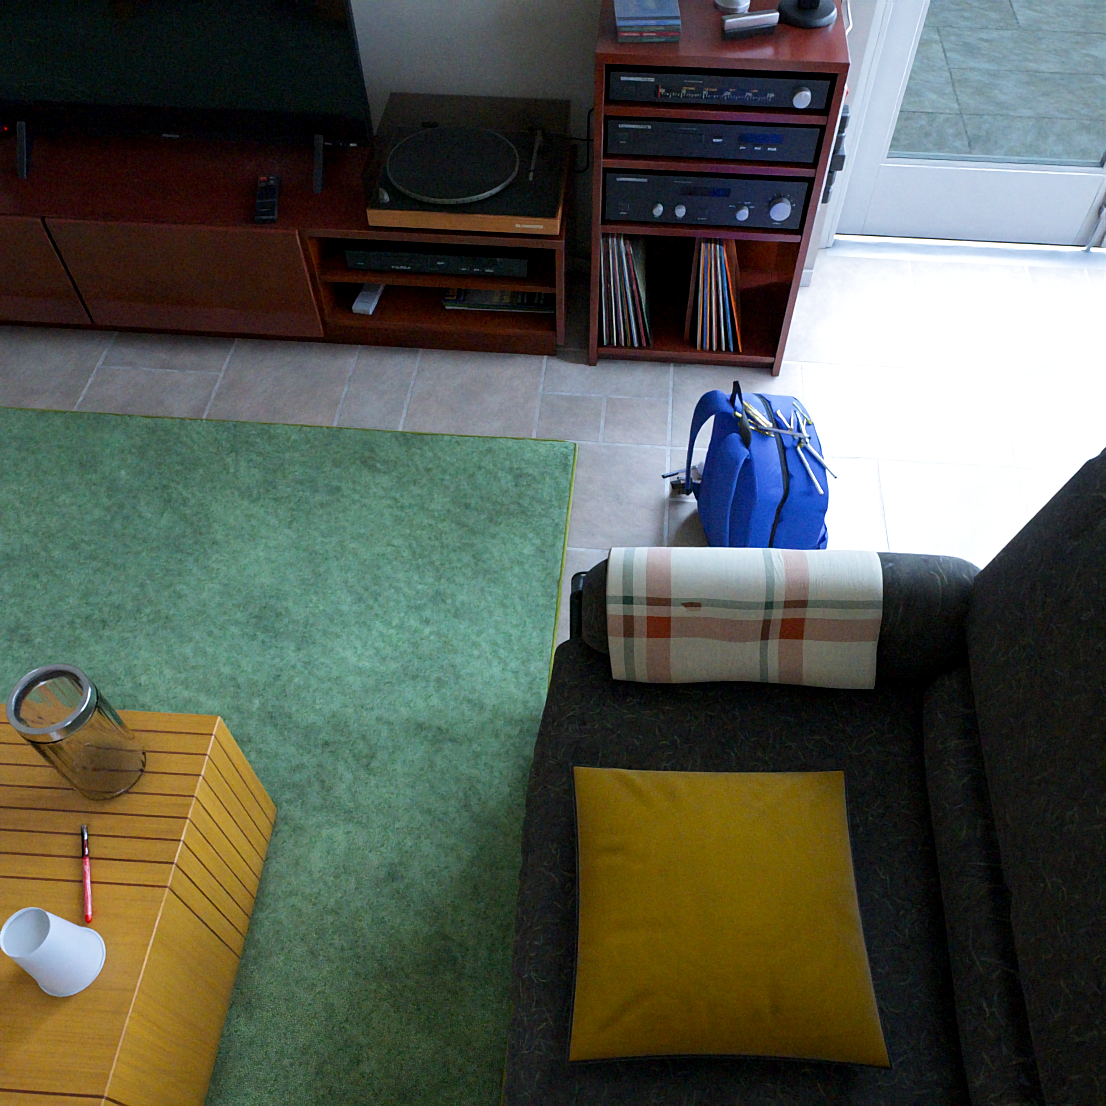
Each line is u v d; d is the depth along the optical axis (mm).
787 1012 1180
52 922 1230
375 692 1988
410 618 2094
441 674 2012
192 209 2287
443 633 2066
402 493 2296
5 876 1400
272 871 1779
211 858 1543
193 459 2356
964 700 1395
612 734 1502
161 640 2061
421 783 1871
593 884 1287
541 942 1331
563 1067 1234
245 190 2330
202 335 2628
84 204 2300
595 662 1576
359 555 2187
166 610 2104
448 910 1735
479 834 1813
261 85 2219
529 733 1932
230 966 1650
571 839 1408
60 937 1241
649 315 2498
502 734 1931
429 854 1792
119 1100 1277
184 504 2280
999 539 2221
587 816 1347
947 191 2722
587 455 2375
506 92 2376
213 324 2474
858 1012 1190
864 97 2473
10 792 1473
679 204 2164
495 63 2321
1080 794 1063
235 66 2189
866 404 2471
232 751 1608
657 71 1945
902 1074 1227
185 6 2092
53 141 2455
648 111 1993
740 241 2619
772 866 1263
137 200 2308
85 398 2497
